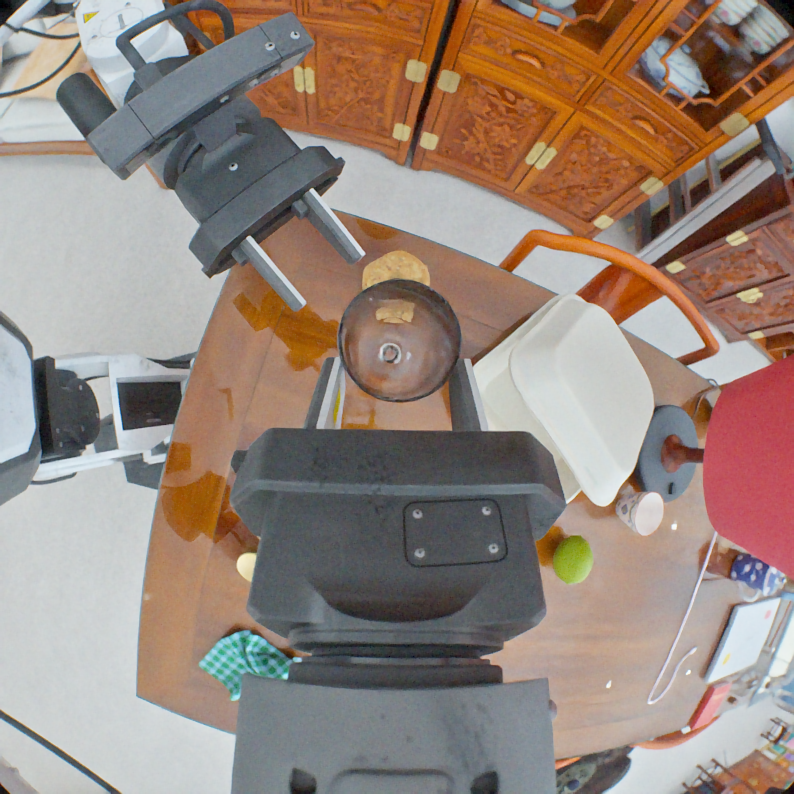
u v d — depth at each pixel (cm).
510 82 79.1
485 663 8.0
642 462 49.7
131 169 12.8
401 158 131.0
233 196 19.4
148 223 120.0
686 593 54.0
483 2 54.2
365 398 47.1
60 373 38.7
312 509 10.3
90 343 114.8
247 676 6.9
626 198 106.9
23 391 24.2
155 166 17.9
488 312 49.9
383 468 11.1
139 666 39.8
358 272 47.7
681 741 54.7
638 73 65.0
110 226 117.2
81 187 114.7
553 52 63.1
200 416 43.9
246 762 5.0
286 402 45.7
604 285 65.6
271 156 19.6
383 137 120.4
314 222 24.1
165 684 40.2
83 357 41.0
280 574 8.9
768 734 163.6
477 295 49.8
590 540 50.8
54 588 105.3
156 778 102.6
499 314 50.2
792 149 63.2
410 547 9.5
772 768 128.4
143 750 104.0
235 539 43.8
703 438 55.6
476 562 9.2
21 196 108.1
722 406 33.6
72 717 98.3
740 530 28.3
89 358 41.6
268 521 10.0
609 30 65.4
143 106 10.5
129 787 98.0
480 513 10.2
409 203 135.4
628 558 51.8
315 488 10.7
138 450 46.2
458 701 5.4
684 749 150.1
